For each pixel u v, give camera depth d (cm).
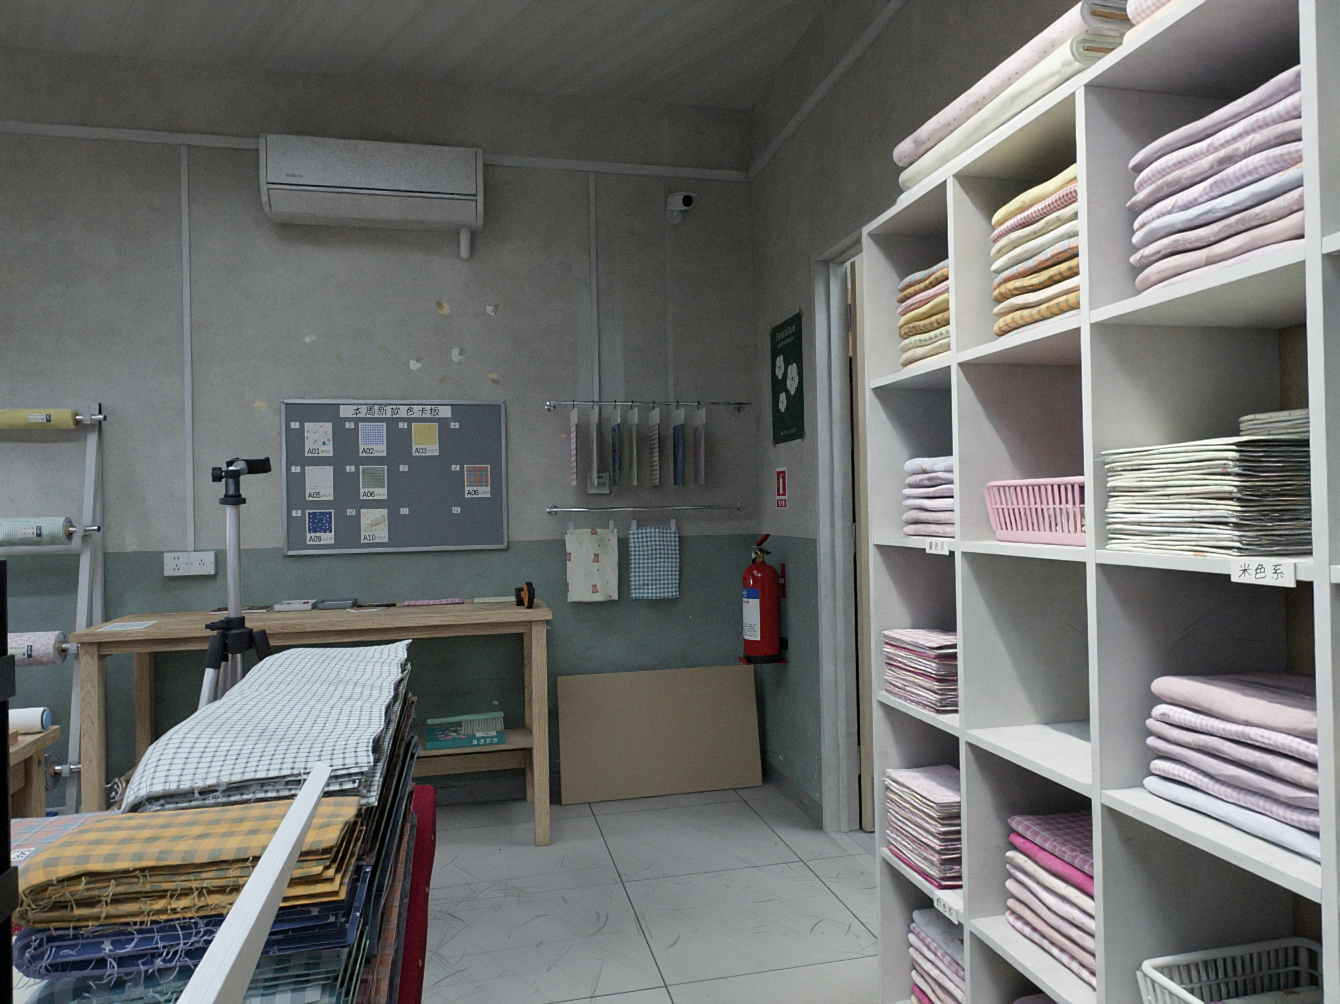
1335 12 92.2
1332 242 90.3
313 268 336.0
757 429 373.1
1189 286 108.1
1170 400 128.3
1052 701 163.0
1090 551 126.0
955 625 197.3
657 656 364.7
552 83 349.3
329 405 335.7
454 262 347.9
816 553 312.9
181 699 324.1
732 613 372.2
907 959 193.8
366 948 56.7
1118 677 125.8
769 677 364.1
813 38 307.1
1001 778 160.5
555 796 352.7
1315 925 128.9
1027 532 146.8
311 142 317.8
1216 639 129.7
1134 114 127.5
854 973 216.0
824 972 216.7
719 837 305.8
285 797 59.4
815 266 309.3
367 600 339.2
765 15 303.7
